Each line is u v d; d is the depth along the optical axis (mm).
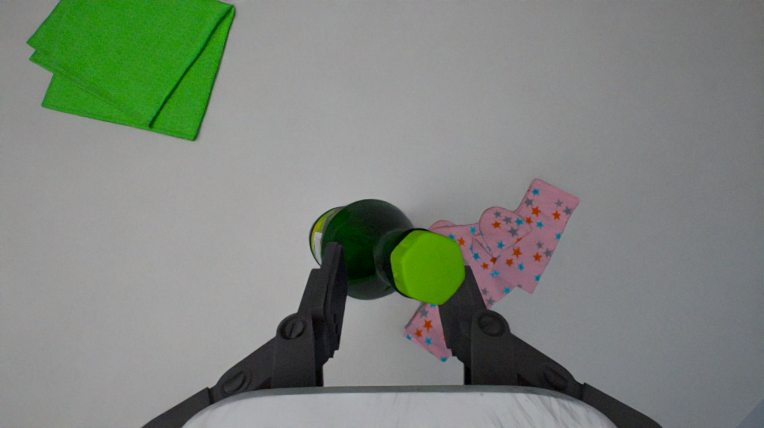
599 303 376
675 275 377
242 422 59
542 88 410
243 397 64
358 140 411
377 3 433
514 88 411
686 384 362
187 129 415
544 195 387
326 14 434
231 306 393
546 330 375
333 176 407
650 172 392
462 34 423
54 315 400
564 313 376
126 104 414
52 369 392
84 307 400
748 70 402
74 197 417
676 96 402
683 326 370
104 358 391
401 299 385
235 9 441
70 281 404
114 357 391
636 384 364
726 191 386
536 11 423
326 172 408
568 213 385
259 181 410
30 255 410
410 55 423
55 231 413
